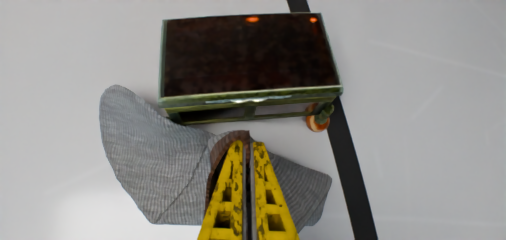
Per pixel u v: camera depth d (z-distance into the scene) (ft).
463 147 0.708
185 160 0.636
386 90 0.734
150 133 0.606
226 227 0.287
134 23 0.735
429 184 0.673
